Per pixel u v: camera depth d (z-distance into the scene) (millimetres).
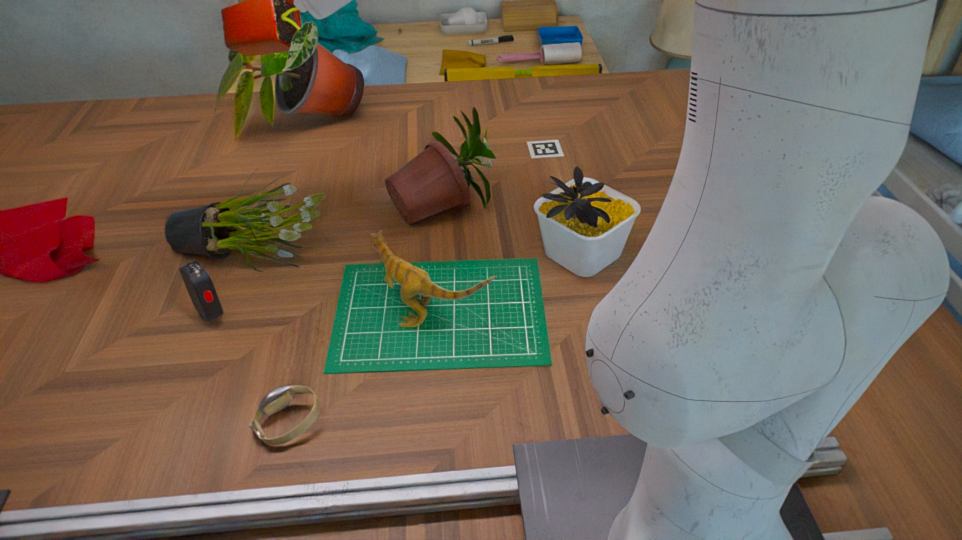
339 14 1883
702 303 352
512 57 1789
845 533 668
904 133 331
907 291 400
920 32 302
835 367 389
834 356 383
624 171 1243
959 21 2234
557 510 685
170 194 1203
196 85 2151
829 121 311
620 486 705
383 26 2052
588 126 1376
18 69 2070
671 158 1276
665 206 391
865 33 291
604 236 949
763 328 349
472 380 864
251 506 699
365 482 719
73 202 1187
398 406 834
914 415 814
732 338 350
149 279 1025
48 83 2106
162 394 853
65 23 1995
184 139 1355
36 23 1988
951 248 1433
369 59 1670
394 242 1088
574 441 748
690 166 367
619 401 376
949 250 1440
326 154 1303
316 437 800
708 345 350
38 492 748
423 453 781
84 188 1221
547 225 999
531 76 1696
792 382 373
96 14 1986
